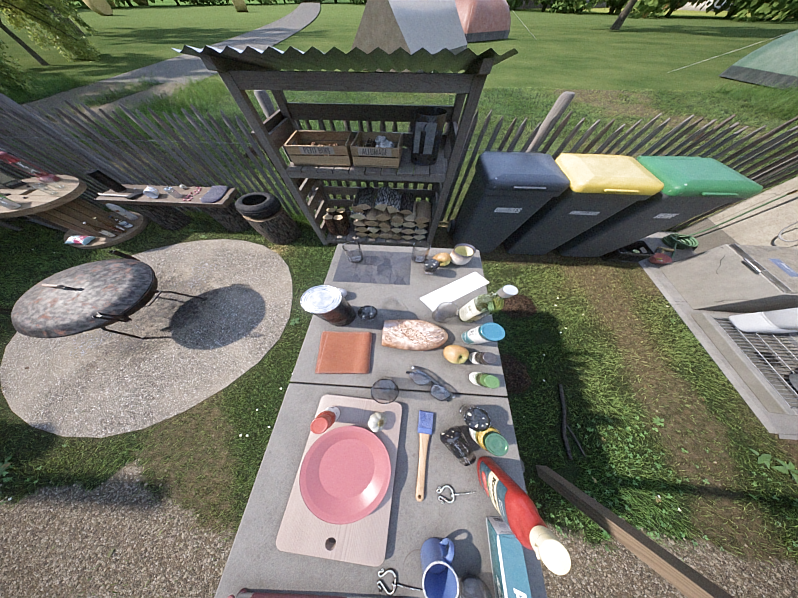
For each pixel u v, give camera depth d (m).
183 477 1.025
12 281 1.710
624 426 1.144
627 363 1.335
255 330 1.461
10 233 2.024
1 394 1.234
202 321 1.500
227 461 1.059
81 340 1.420
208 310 1.552
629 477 1.024
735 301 1.354
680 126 1.190
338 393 0.523
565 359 1.350
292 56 0.713
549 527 0.930
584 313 1.541
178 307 1.566
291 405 0.508
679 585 0.519
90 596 0.824
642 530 0.924
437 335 0.563
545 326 1.482
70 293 1.065
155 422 1.152
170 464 1.053
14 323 1.016
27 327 0.998
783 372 1.280
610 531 0.684
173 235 2.023
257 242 1.971
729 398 1.222
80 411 1.182
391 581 0.357
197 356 1.358
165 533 0.920
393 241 1.846
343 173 1.170
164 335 1.440
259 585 0.355
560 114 1.189
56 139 1.517
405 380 0.540
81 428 1.136
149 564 0.870
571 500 0.834
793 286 1.203
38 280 1.700
